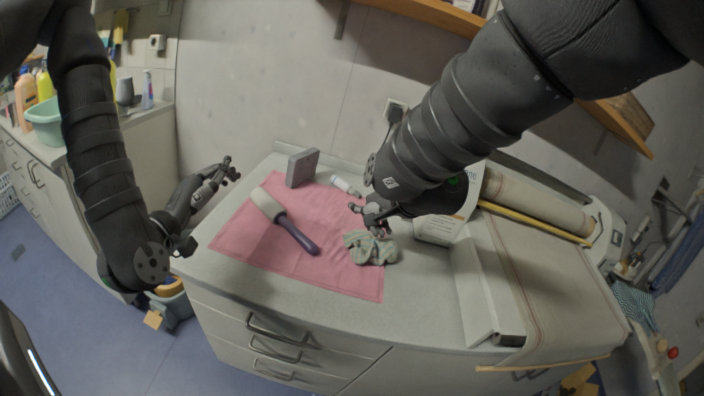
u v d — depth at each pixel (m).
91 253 0.610
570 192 0.741
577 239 0.642
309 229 0.603
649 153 0.418
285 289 0.447
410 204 0.327
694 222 0.364
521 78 0.100
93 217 0.164
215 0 0.630
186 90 0.832
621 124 0.422
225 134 0.917
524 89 0.103
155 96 0.851
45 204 0.570
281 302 0.421
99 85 0.162
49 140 0.384
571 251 0.637
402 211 0.397
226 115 0.872
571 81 0.076
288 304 0.422
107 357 0.628
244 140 0.919
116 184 0.182
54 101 0.453
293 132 0.874
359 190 0.819
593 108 0.501
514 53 0.094
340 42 0.686
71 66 0.128
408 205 0.332
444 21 0.510
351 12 0.628
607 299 0.450
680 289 0.474
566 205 0.660
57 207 0.528
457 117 0.153
